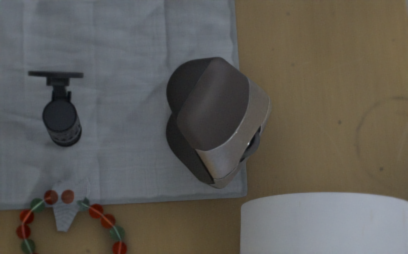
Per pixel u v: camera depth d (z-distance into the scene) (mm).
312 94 739
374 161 730
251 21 750
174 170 724
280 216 623
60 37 743
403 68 745
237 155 679
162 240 715
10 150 725
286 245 617
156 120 732
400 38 750
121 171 723
